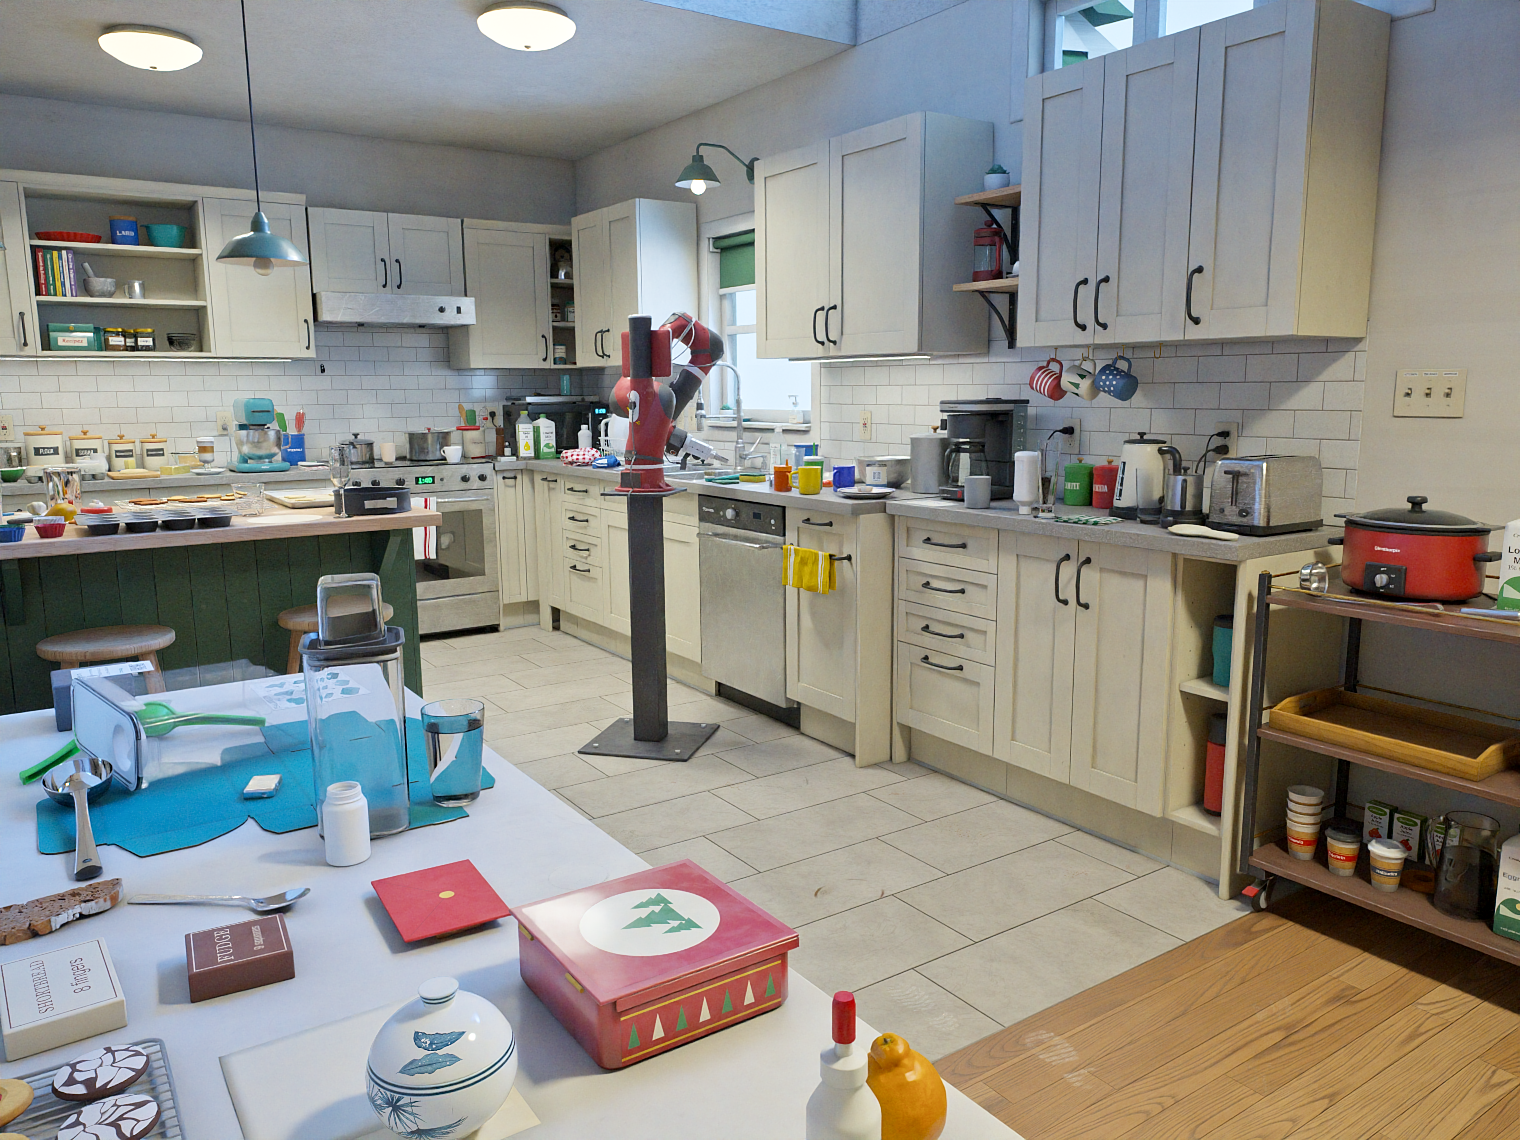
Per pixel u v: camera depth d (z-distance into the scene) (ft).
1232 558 8.596
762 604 13.616
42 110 16.333
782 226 13.982
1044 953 8.287
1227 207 8.966
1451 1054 7.002
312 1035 2.995
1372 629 9.424
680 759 12.583
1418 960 8.142
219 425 18.187
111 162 16.899
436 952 3.433
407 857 4.132
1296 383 9.750
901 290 12.273
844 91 14.402
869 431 14.616
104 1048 2.811
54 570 10.143
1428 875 8.374
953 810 11.089
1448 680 8.957
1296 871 8.563
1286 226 8.549
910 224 12.011
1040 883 9.449
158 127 17.186
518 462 19.029
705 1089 2.753
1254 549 8.678
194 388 17.926
